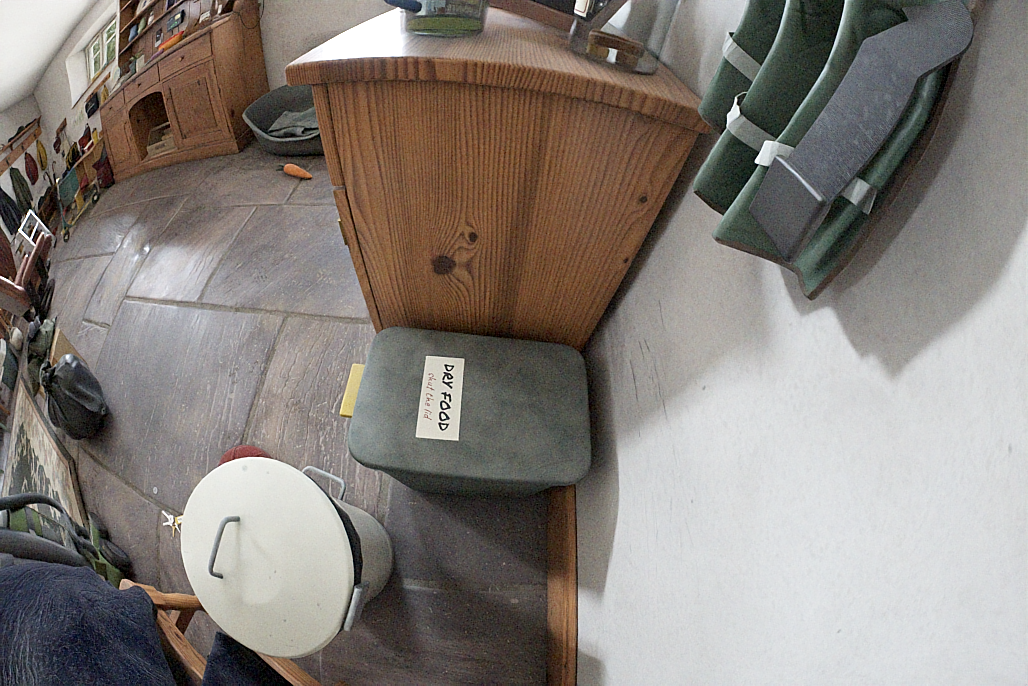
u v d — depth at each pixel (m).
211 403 0.795
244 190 1.303
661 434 0.389
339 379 0.915
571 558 0.606
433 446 0.462
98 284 0.881
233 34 0.978
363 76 0.244
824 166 0.098
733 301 0.285
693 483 0.310
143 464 0.624
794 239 0.119
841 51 0.071
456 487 0.630
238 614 0.252
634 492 0.432
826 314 0.180
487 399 0.512
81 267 0.887
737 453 0.256
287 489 0.366
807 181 0.108
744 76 0.170
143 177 1.334
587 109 0.289
